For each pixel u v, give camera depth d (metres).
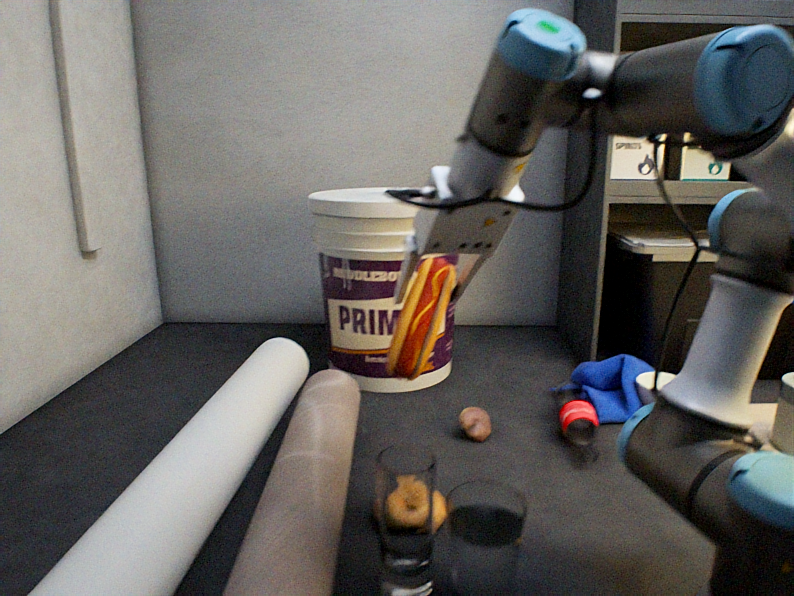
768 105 0.323
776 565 0.418
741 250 0.507
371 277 1.032
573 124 0.443
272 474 0.676
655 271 1.057
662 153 1.148
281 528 0.553
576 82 0.415
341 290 1.069
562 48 0.387
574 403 0.915
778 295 0.494
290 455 0.694
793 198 0.387
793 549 0.409
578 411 0.890
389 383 1.096
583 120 0.437
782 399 0.843
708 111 0.334
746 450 0.503
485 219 0.533
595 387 1.058
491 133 0.446
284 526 0.556
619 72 0.409
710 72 0.322
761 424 0.941
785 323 1.078
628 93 0.397
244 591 0.475
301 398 0.883
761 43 0.312
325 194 1.172
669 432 0.536
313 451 0.698
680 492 0.508
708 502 0.476
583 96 0.415
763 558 0.424
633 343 1.163
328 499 0.627
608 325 1.335
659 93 0.366
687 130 0.370
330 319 1.122
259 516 0.590
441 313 0.645
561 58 0.390
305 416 0.794
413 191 0.513
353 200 0.991
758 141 0.338
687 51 0.345
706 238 1.129
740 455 0.489
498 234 0.556
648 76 0.375
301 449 0.702
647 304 1.087
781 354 1.102
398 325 0.636
